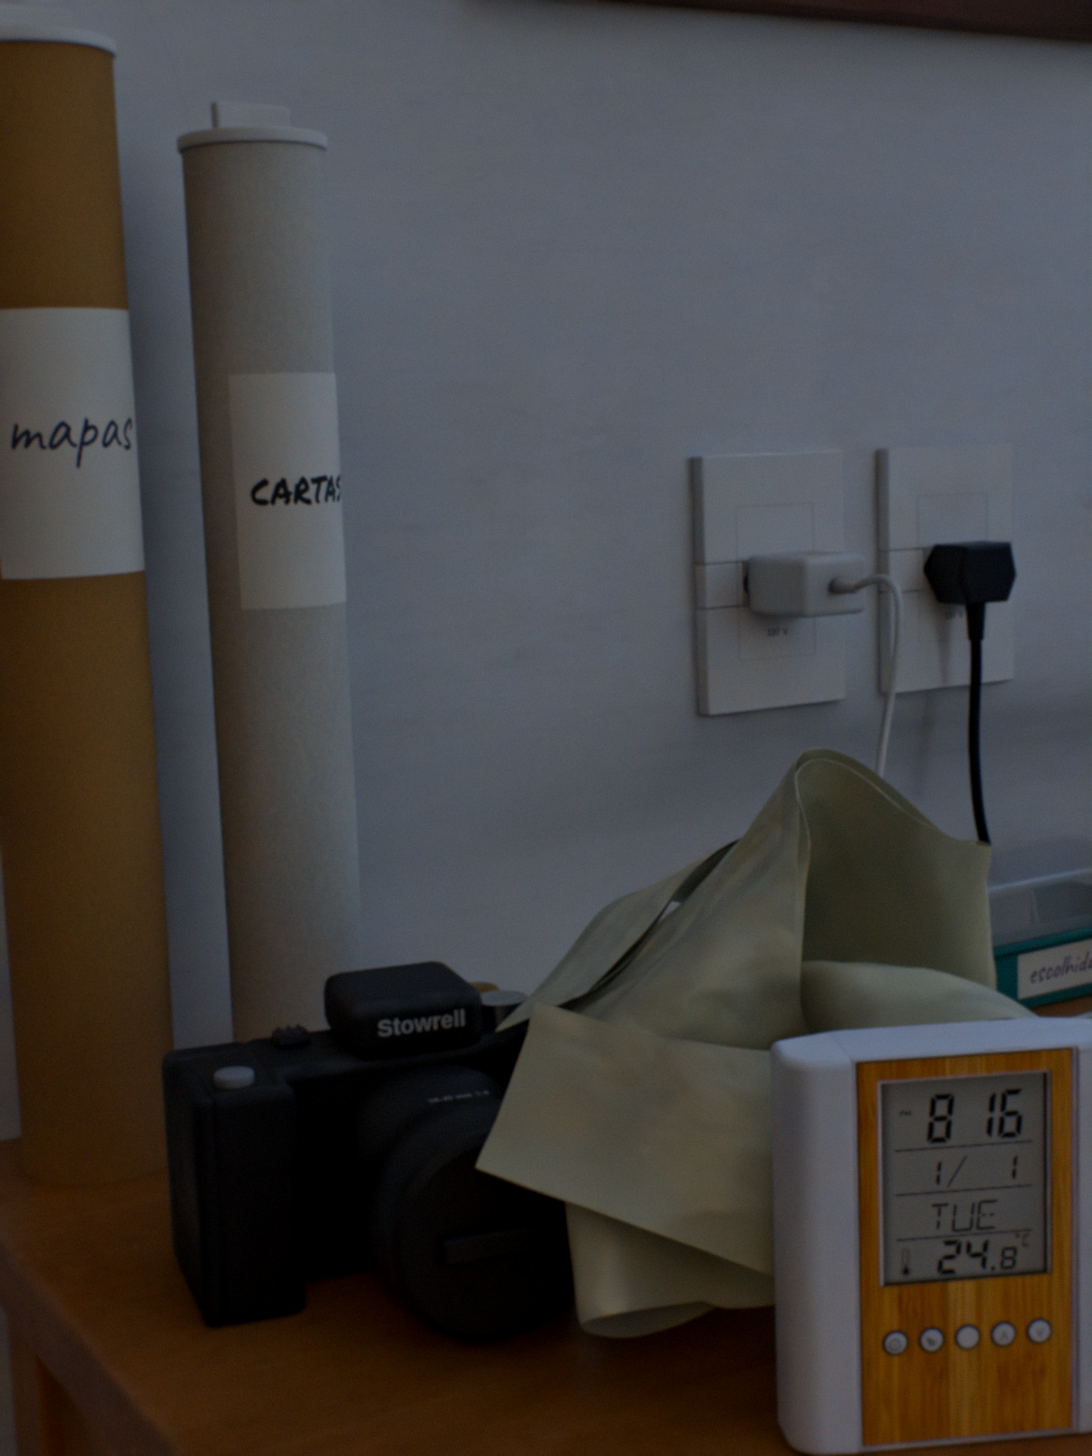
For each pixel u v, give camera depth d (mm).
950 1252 525
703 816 985
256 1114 612
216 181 734
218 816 861
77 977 733
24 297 700
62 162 698
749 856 611
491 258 898
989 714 1070
